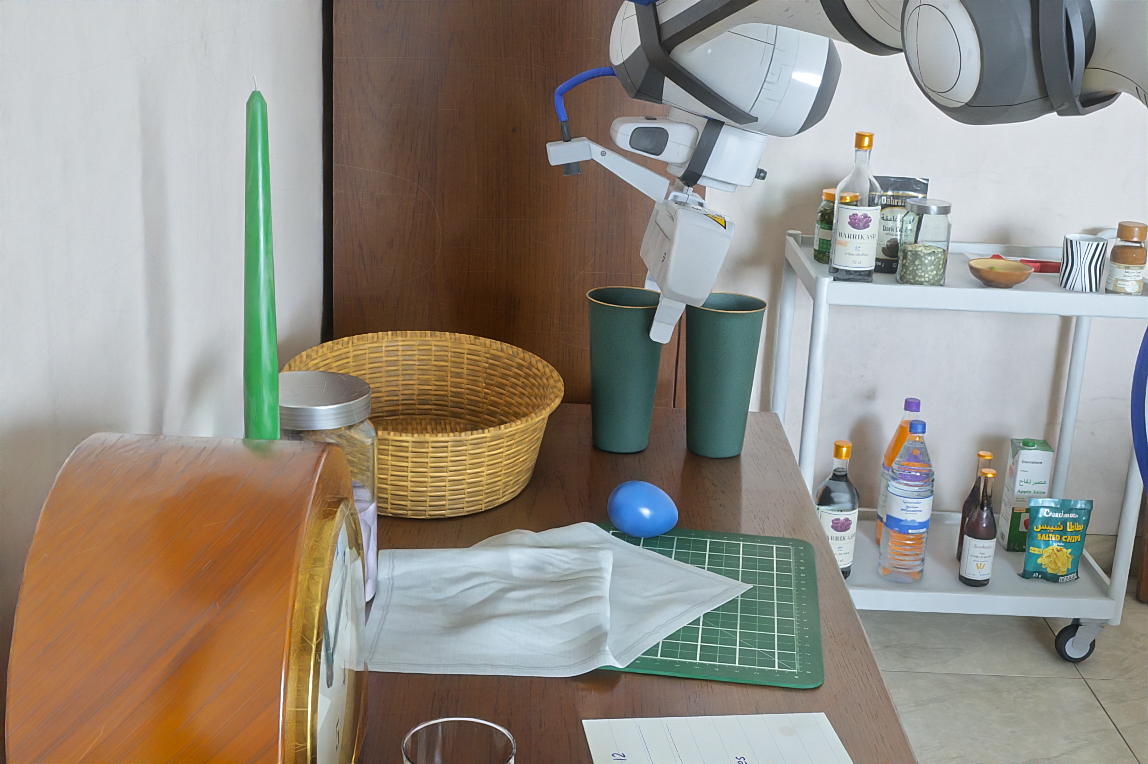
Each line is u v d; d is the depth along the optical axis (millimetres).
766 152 3021
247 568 597
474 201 1610
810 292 2676
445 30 1557
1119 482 3228
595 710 910
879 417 3187
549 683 940
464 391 1395
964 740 2576
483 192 1607
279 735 581
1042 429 3193
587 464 1321
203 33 1076
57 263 786
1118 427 3191
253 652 584
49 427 785
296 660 602
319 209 1622
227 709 581
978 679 2791
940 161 3025
